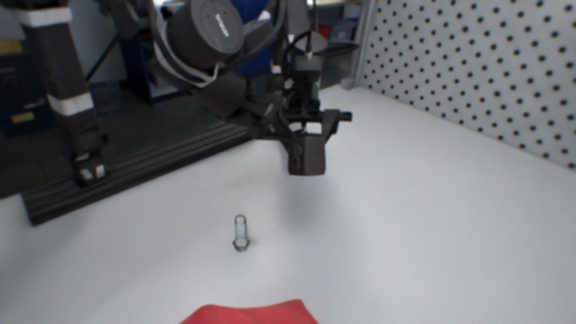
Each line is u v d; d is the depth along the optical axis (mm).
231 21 316
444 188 765
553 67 799
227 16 313
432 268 578
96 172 661
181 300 508
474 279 563
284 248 600
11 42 2377
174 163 762
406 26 1038
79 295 508
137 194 703
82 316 481
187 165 791
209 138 844
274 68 854
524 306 525
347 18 4746
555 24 768
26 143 2386
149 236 610
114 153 2330
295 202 703
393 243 621
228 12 315
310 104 570
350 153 870
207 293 520
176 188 724
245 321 443
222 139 851
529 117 875
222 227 636
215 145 821
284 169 799
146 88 2866
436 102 1053
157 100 3006
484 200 735
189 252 584
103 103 2696
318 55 556
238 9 3012
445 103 1032
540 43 801
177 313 491
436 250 611
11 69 2238
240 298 515
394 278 557
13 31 2484
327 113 541
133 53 2792
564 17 751
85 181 661
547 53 798
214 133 866
